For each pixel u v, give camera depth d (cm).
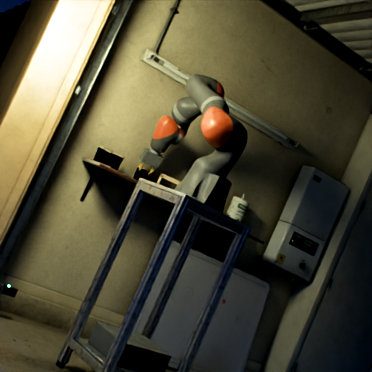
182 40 372.4
